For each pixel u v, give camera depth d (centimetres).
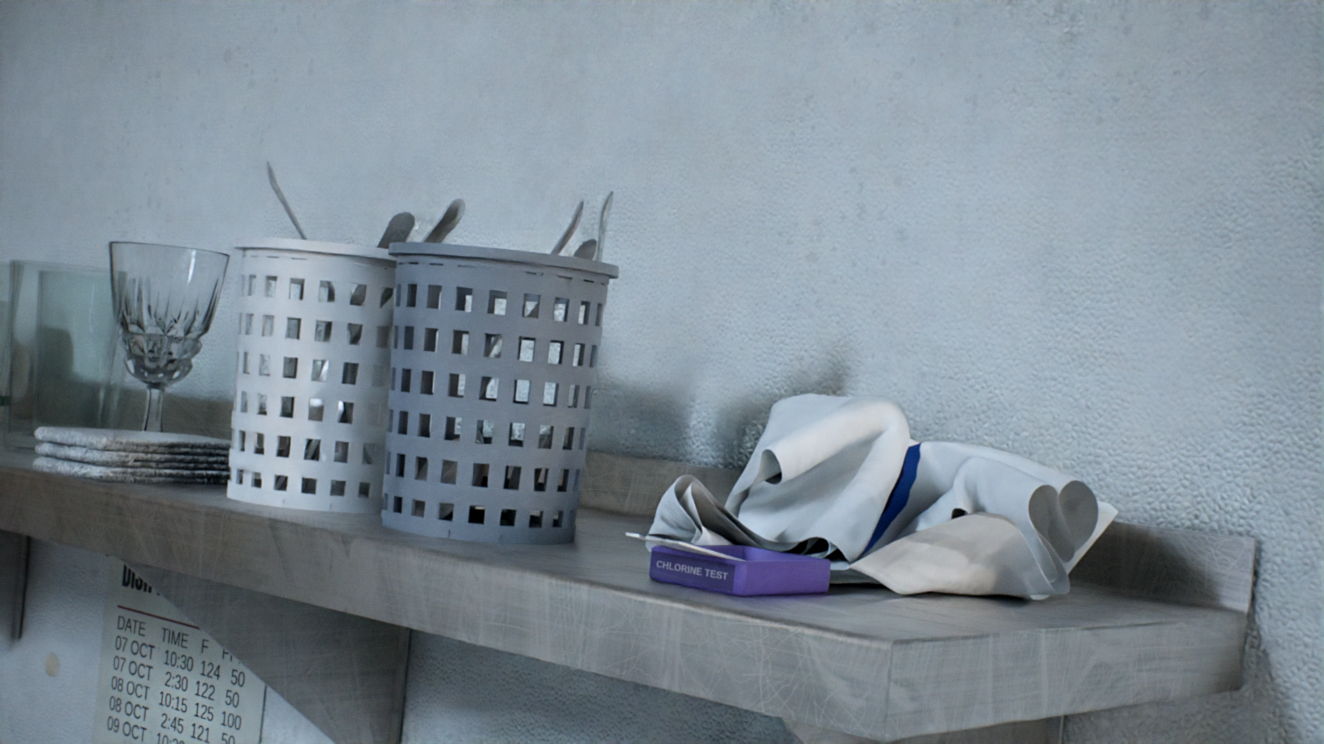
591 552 85.1
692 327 110.0
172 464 101.9
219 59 143.6
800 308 104.9
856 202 102.8
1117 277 92.1
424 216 126.5
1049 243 94.7
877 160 102.1
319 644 119.4
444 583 78.6
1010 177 96.5
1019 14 96.8
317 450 100.0
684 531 82.8
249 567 87.5
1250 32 88.4
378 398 94.4
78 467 99.1
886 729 63.8
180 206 145.6
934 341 98.8
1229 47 89.0
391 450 87.5
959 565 78.6
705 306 109.5
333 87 134.1
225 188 141.9
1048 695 72.2
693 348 109.9
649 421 111.7
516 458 85.4
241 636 114.8
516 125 121.2
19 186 161.9
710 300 109.3
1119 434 91.4
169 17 148.5
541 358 85.6
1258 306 87.2
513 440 94.3
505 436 85.2
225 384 140.1
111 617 147.6
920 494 86.5
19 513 101.3
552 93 119.2
